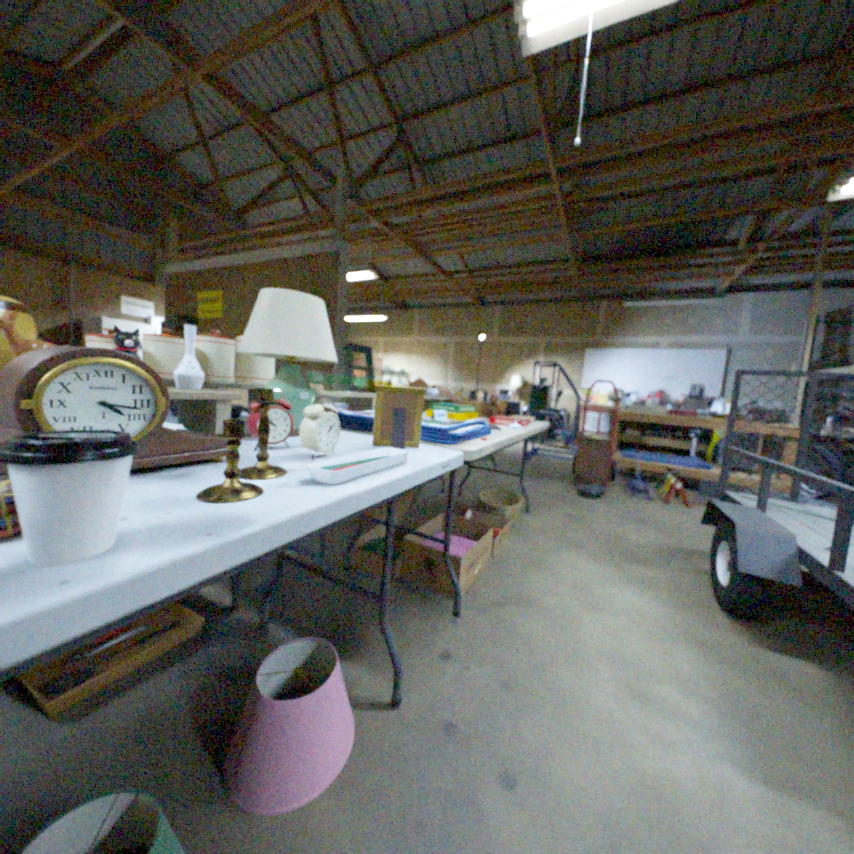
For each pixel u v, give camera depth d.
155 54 4.811
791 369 5.909
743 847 0.726
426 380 9.308
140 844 0.648
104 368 0.538
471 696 1.028
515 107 4.432
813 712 1.082
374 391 3.982
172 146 6.305
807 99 2.448
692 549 2.247
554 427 7.637
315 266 3.721
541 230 4.738
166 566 0.341
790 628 1.505
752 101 3.872
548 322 7.787
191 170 6.770
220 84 2.741
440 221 4.442
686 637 1.381
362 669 1.091
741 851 0.718
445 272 6.523
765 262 4.968
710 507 1.819
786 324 6.005
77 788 0.734
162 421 0.614
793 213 3.836
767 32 3.330
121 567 0.322
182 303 4.913
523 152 4.953
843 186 2.359
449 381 8.987
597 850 0.707
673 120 4.206
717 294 4.873
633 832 0.741
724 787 0.845
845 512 1.126
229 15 4.173
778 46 3.404
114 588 0.306
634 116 4.252
